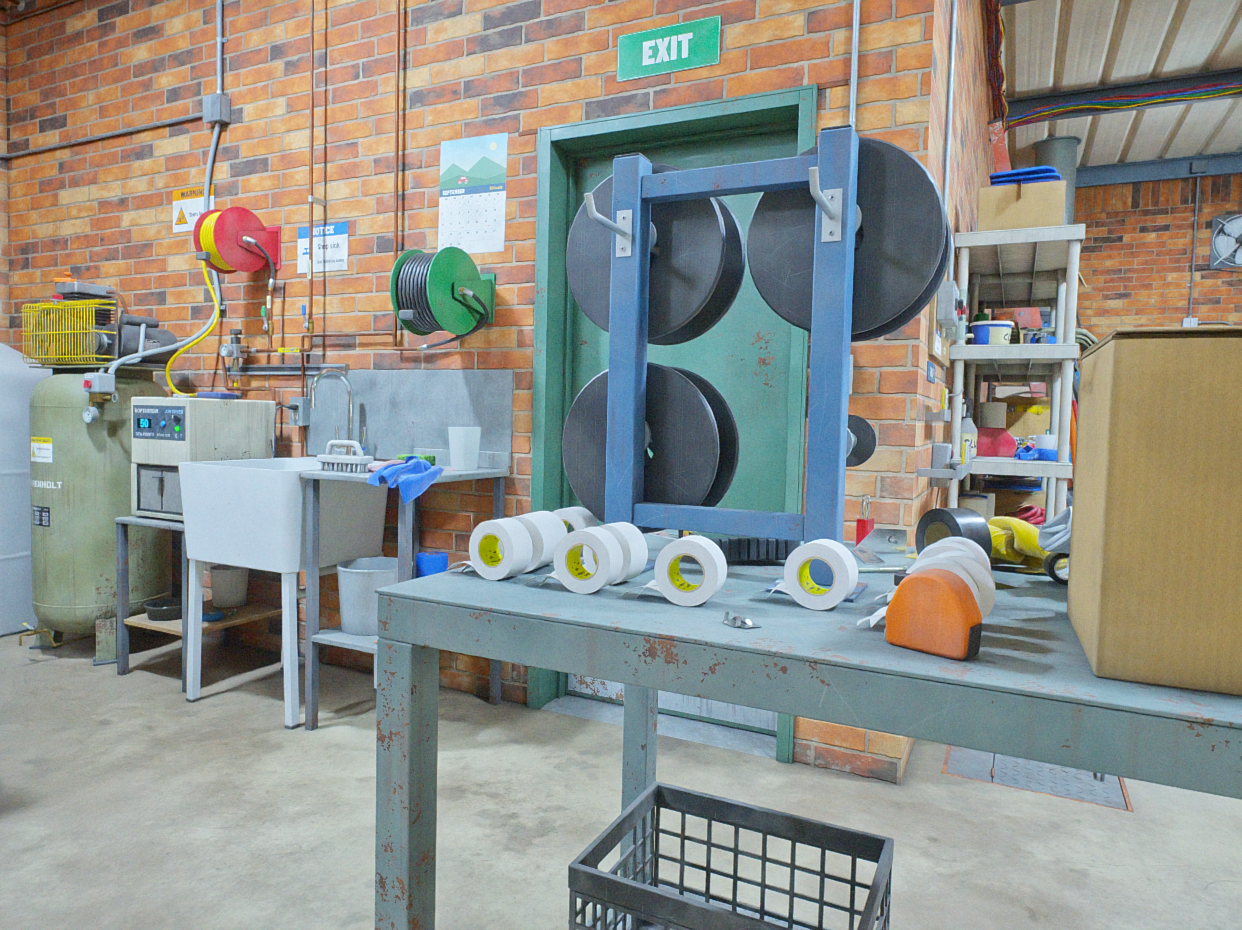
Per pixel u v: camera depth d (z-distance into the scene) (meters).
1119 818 2.178
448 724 2.716
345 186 3.205
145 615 3.181
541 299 2.807
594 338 2.907
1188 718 0.563
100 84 3.873
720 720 2.744
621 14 2.647
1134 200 7.466
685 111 2.548
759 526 0.986
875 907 1.056
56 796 2.150
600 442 1.132
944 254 1.007
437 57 2.983
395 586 0.910
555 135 2.759
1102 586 0.637
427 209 3.028
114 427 3.252
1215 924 1.720
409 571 2.448
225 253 3.171
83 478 3.209
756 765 2.454
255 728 2.640
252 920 1.651
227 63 3.479
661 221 1.079
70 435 3.191
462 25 2.929
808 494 0.953
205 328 3.465
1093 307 7.641
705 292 1.055
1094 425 0.710
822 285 0.938
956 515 1.034
